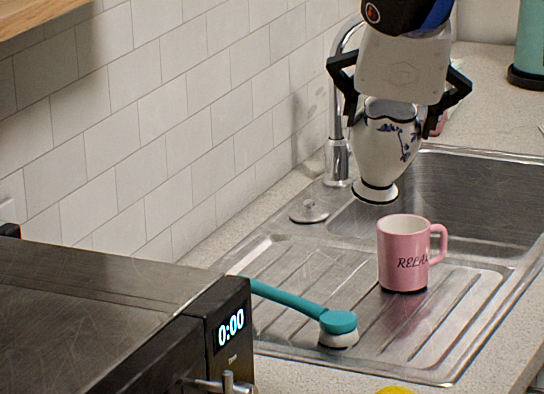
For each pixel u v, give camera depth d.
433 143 2.979
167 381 1.621
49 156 2.142
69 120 2.177
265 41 2.714
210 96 2.552
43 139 2.123
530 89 3.272
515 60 3.312
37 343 1.633
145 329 1.655
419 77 1.781
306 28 2.864
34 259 1.837
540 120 3.095
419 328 2.271
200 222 2.574
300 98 2.877
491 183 2.916
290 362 2.177
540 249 2.503
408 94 1.800
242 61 2.643
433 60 1.763
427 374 2.126
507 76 3.343
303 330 2.278
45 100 2.116
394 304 2.348
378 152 1.849
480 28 3.612
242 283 1.761
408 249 2.353
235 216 2.683
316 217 2.639
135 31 2.310
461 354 2.177
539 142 2.976
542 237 2.548
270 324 2.296
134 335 1.643
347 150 2.776
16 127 2.062
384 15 1.689
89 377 1.559
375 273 2.455
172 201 2.477
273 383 2.122
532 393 2.280
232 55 2.606
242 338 1.774
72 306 1.714
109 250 2.318
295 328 2.280
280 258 2.521
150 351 1.612
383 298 2.369
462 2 3.610
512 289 2.368
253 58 2.680
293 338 2.255
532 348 2.192
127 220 2.356
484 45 3.596
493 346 2.201
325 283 2.426
